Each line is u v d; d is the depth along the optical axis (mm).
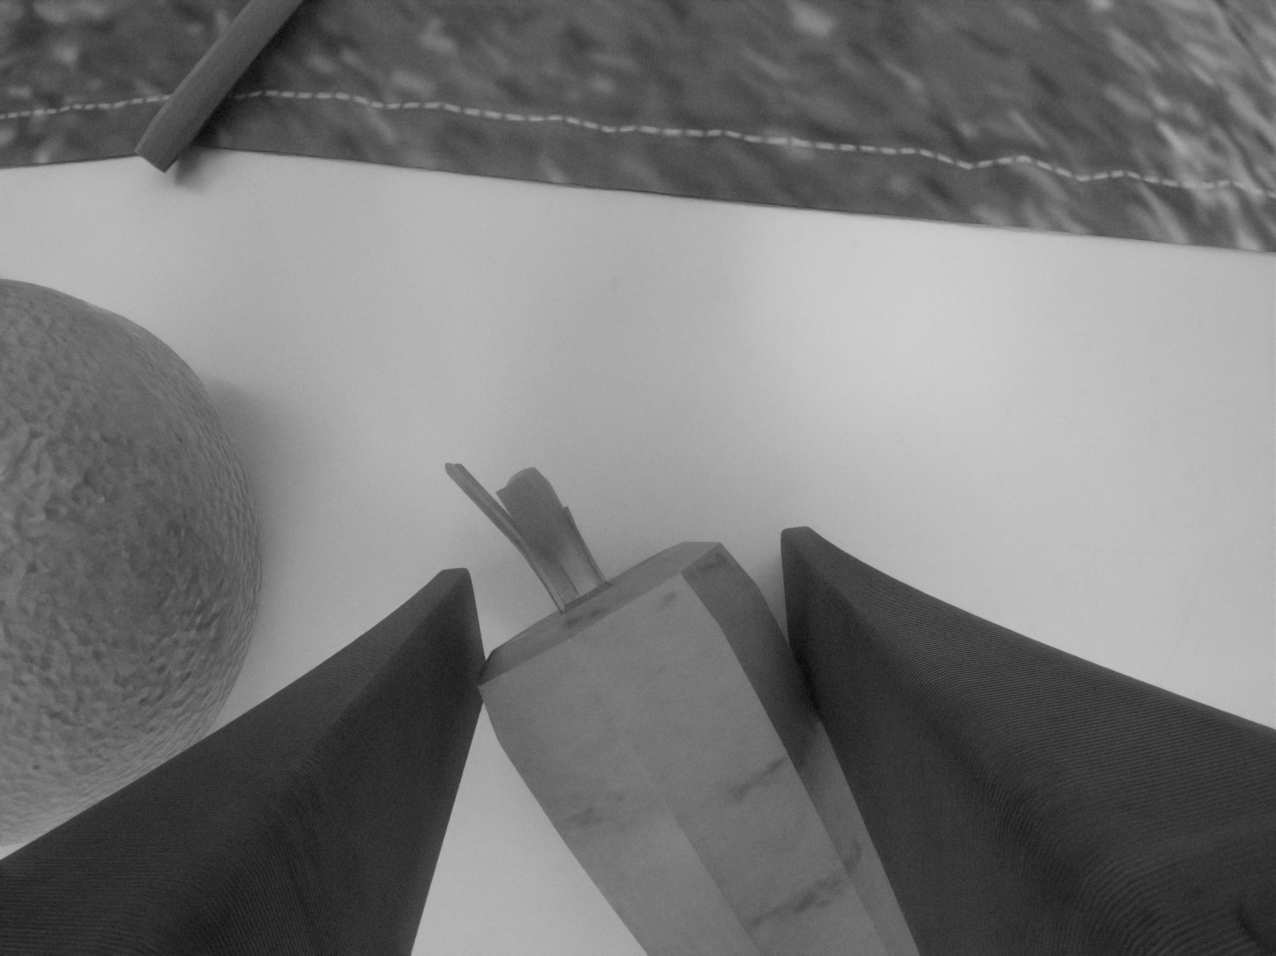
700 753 85
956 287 120
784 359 120
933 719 53
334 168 127
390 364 123
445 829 82
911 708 57
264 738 58
